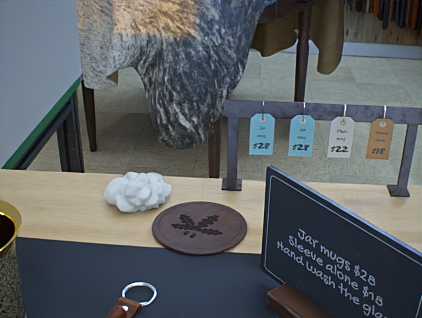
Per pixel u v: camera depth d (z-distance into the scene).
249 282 0.523
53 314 0.482
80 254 0.558
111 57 1.965
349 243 0.419
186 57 1.933
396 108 0.606
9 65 0.987
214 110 2.057
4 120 0.981
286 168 2.587
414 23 3.794
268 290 0.513
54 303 0.494
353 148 2.769
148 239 0.586
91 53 2.090
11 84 1.001
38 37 1.112
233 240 0.576
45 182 0.687
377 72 3.779
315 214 0.442
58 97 1.253
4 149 0.987
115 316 0.463
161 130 2.065
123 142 2.814
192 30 1.902
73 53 1.336
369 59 4.029
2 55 0.955
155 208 0.638
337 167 2.598
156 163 2.624
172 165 2.608
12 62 0.999
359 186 0.682
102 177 0.699
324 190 0.674
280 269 0.501
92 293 0.507
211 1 1.870
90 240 0.583
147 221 0.615
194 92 1.979
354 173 2.548
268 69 3.793
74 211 0.631
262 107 0.618
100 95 3.370
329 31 2.685
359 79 3.648
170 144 2.075
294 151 0.642
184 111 2.005
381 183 2.470
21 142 1.062
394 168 2.591
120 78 3.630
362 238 0.406
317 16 2.814
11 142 1.016
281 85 3.527
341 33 2.622
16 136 1.037
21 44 1.032
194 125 2.022
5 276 0.404
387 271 0.394
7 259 0.402
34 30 1.089
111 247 0.569
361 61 3.983
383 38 4.020
